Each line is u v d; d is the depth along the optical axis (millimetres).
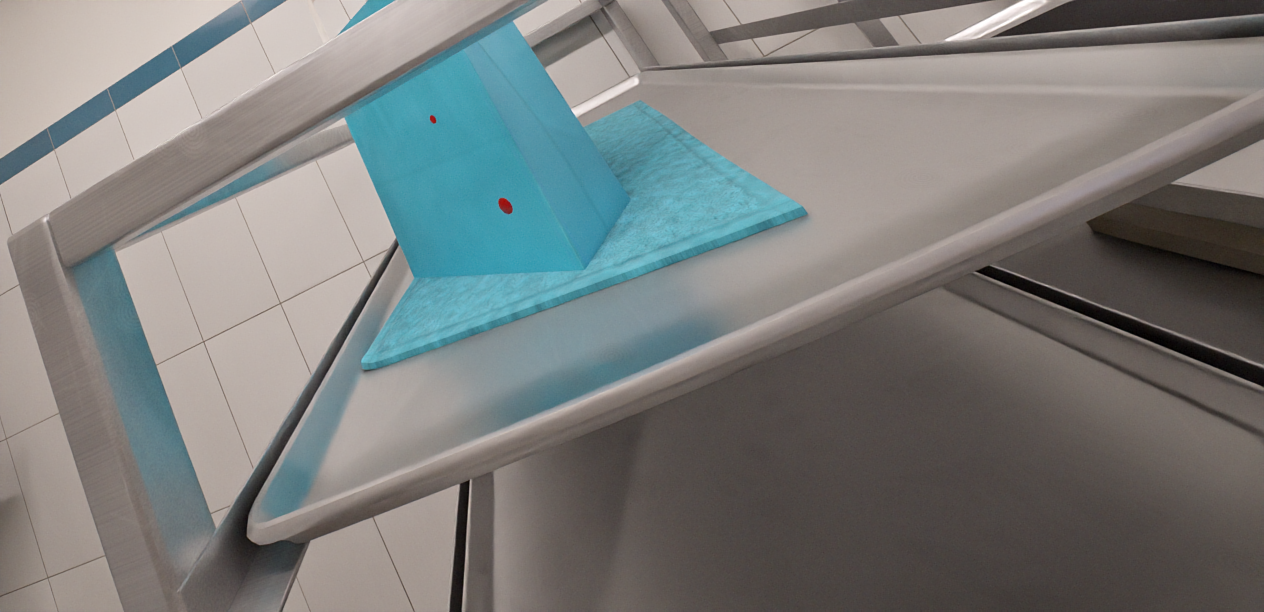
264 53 877
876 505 205
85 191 162
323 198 818
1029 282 243
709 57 656
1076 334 217
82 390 153
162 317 872
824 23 439
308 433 208
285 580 149
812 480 228
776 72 347
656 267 206
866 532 198
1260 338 286
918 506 197
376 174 376
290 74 147
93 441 150
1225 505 149
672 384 130
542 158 257
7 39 1044
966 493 192
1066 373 211
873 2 374
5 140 1014
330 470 192
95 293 167
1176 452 167
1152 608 139
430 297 307
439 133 298
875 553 190
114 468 147
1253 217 220
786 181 217
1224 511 148
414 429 189
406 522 726
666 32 709
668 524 245
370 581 730
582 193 261
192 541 152
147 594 140
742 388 299
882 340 278
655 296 188
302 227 822
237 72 887
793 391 278
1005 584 162
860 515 205
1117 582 148
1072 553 160
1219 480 155
